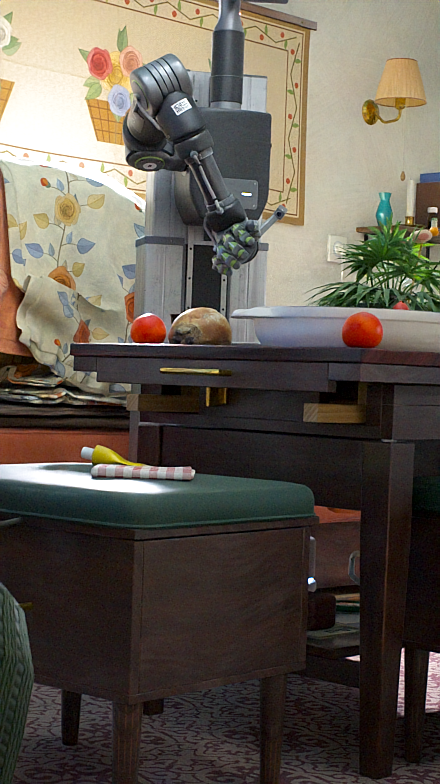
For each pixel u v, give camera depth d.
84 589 1.770
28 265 3.108
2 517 1.853
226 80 2.930
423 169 5.124
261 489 1.885
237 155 2.896
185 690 1.795
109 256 3.247
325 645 2.165
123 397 3.282
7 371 3.191
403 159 4.812
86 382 3.200
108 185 3.268
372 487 2.083
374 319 2.042
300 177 4.674
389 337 2.122
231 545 1.851
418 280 2.536
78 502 1.762
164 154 2.868
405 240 2.510
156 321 2.382
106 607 1.746
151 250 3.042
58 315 3.111
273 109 4.581
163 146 2.837
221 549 1.836
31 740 2.231
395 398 2.065
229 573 1.850
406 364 2.019
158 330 2.378
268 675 1.916
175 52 4.295
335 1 4.779
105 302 3.212
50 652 1.806
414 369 2.037
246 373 2.106
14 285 3.120
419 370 2.045
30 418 3.126
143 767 2.102
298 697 2.607
